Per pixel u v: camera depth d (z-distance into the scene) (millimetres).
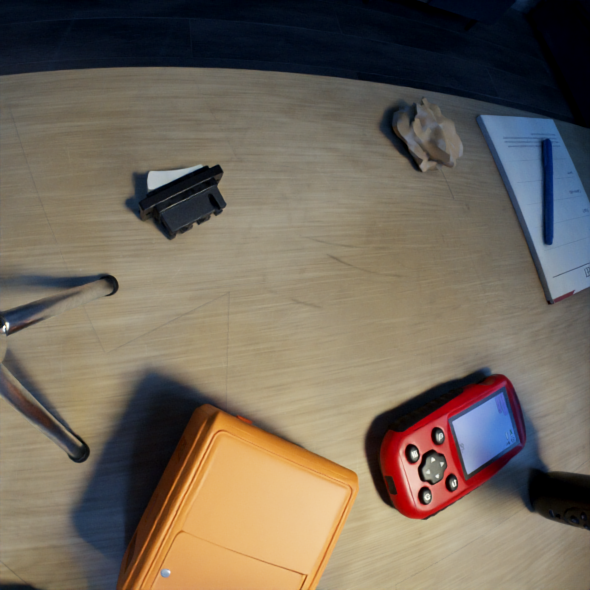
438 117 323
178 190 240
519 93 1675
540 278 358
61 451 207
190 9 1199
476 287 328
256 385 253
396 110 349
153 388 233
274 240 280
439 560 261
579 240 386
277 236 281
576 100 1767
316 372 267
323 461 184
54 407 212
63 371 218
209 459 165
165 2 1176
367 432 268
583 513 240
